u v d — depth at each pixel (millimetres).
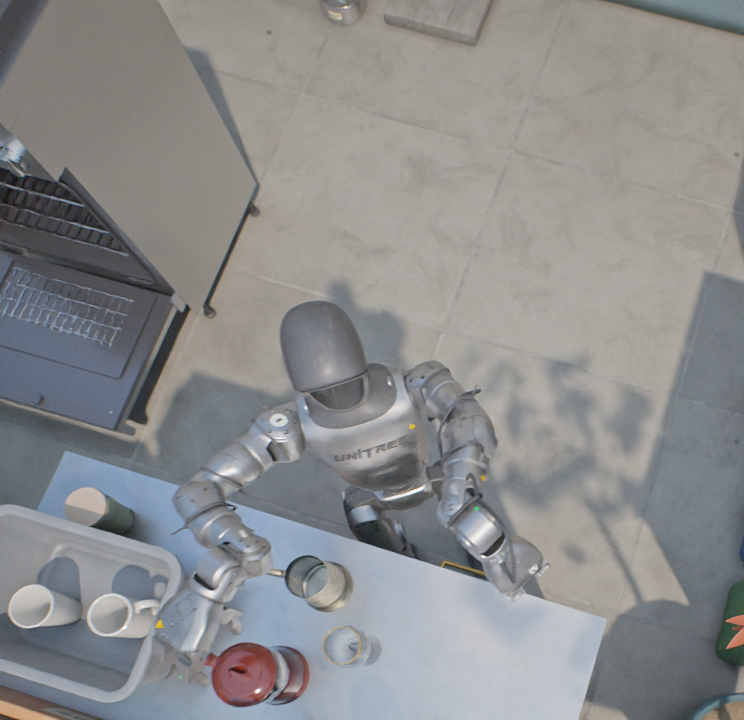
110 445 2124
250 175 2170
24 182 2040
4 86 1314
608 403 2154
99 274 2114
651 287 2242
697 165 2343
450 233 2286
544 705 1115
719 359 2187
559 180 2330
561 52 2445
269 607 1150
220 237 2110
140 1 1566
